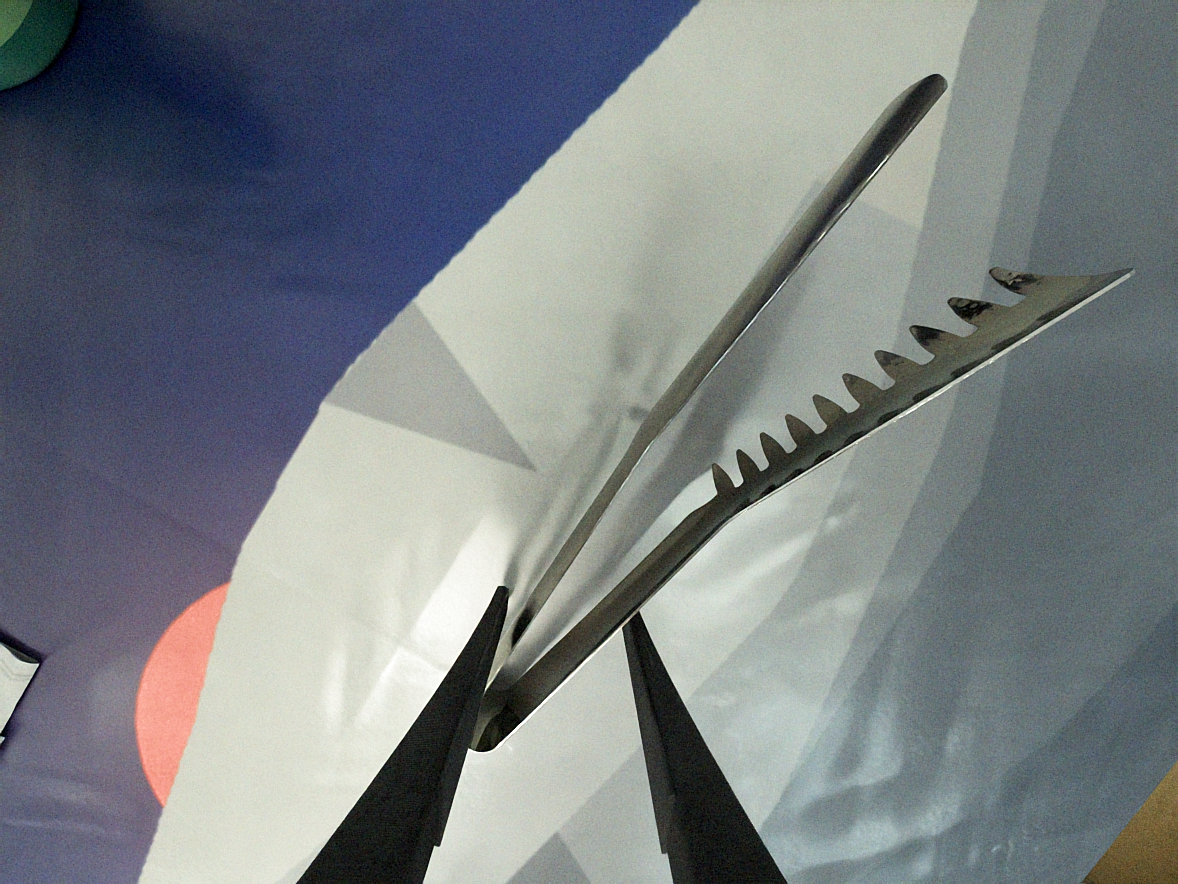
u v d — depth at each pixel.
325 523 0.145
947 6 0.138
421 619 0.150
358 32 0.130
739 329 0.095
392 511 0.146
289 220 0.135
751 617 0.156
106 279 0.134
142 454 0.140
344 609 0.148
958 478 0.155
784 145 0.140
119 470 0.140
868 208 0.143
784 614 0.157
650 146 0.138
